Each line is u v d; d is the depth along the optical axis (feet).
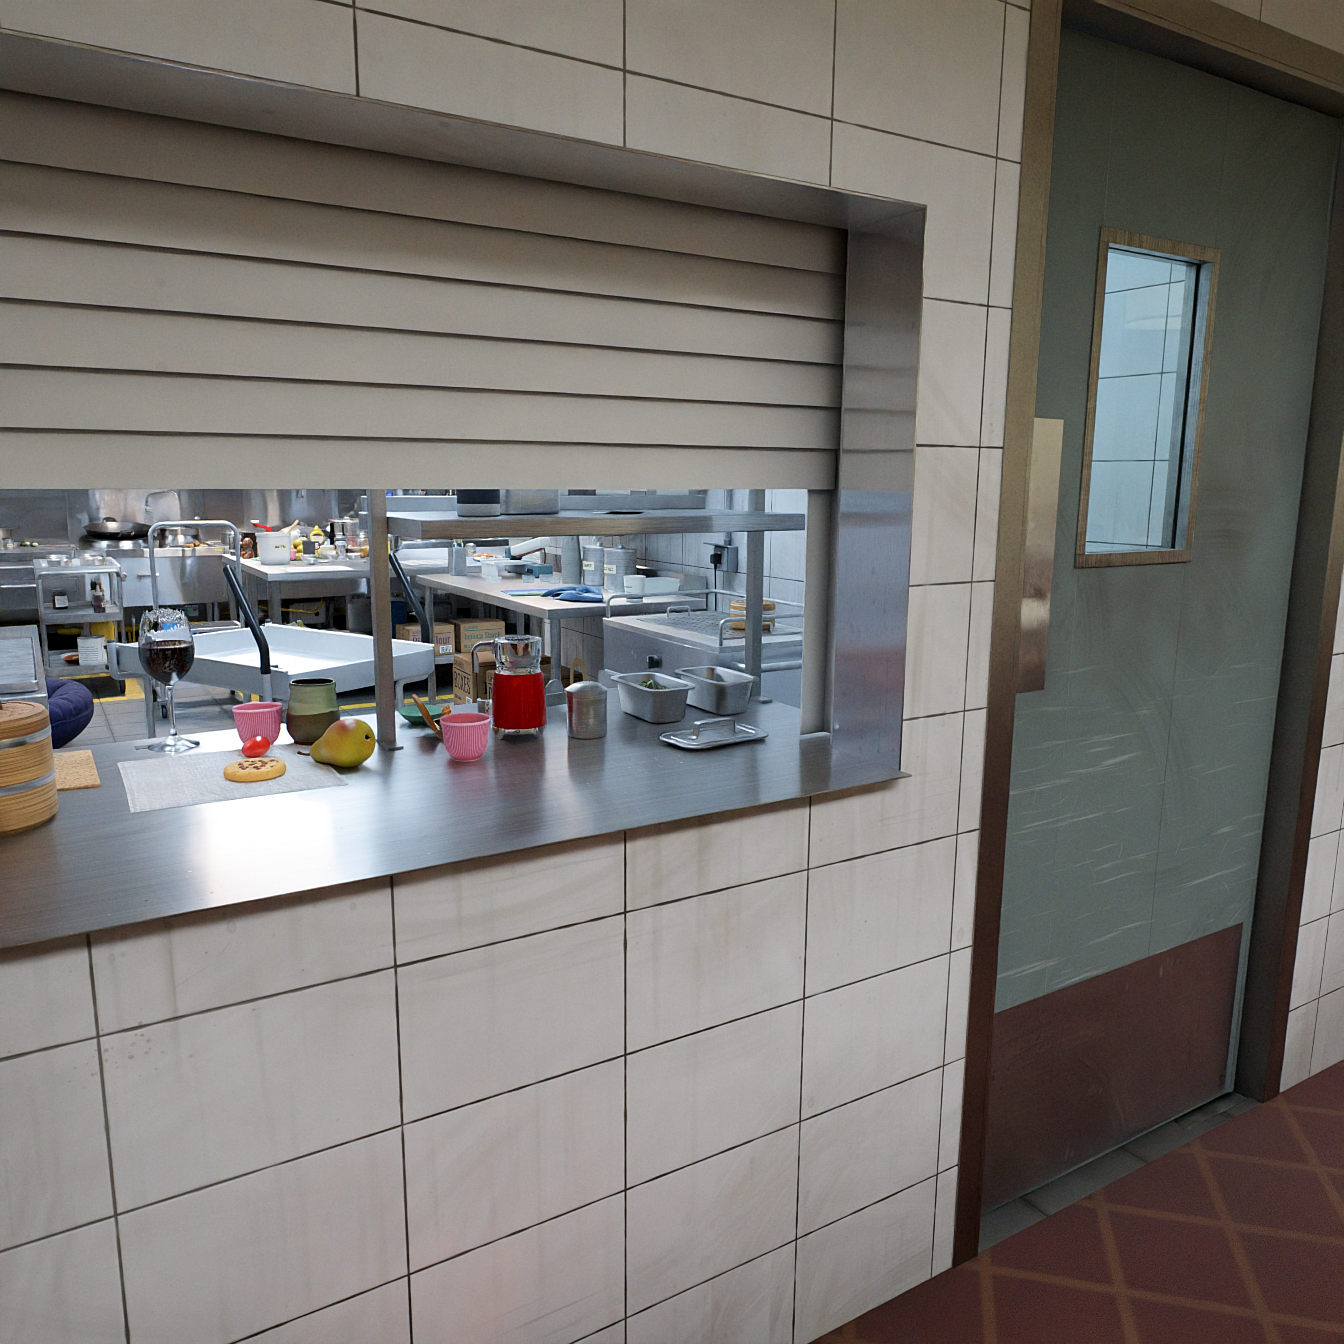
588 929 4.387
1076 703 6.111
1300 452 6.909
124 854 3.993
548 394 4.685
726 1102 4.941
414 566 21.305
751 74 4.155
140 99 3.409
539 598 13.600
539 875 4.224
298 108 3.482
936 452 4.988
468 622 22.628
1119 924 6.685
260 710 5.472
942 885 5.490
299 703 5.542
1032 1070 6.433
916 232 4.758
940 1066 5.711
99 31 3.029
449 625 22.130
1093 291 5.633
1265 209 6.304
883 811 5.179
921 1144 5.731
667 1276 4.919
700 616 12.326
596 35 3.801
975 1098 5.893
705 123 4.083
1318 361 6.888
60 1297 3.520
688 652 10.730
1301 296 6.639
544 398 4.678
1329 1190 6.727
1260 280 6.389
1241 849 7.302
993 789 5.561
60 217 3.571
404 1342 4.238
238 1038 3.695
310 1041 3.834
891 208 4.711
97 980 3.425
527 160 4.036
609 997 4.497
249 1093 3.747
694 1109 4.844
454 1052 4.149
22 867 3.854
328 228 4.019
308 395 4.159
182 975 3.562
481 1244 4.355
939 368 4.914
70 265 3.632
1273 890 7.454
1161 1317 5.695
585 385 4.739
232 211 3.839
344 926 3.833
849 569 5.346
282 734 5.852
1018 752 5.905
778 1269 5.301
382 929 3.911
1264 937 7.540
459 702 16.741
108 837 4.178
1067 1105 6.685
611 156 3.978
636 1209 4.758
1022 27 4.851
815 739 5.832
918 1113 5.677
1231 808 7.152
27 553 24.302
